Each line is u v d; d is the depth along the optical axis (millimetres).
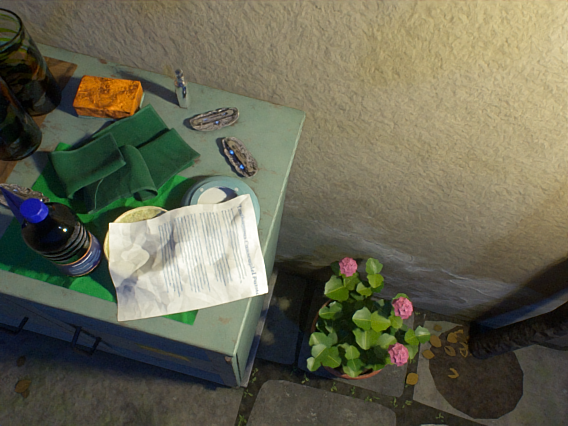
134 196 665
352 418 1410
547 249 999
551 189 806
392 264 1296
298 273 1582
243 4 616
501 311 1412
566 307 1095
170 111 738
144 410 1373
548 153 726
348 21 597
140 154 677
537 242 983
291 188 1044
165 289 594
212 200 657
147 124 718
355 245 1242
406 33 592
